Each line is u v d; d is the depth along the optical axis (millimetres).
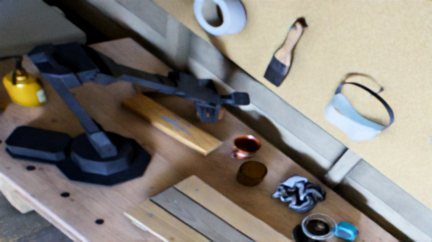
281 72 987
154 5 1249
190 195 1072
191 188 1085
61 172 1007
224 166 1209
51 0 1568
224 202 1100
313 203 1230
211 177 1170
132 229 997
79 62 711
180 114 1254
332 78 971
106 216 990
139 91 1209
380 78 895
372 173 1234
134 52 1322
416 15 752
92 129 900
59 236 1691
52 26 1308
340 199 1314
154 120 1168
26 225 1665
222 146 1248
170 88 895
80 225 954
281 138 1367
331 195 1309
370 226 1300
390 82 888
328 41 903
